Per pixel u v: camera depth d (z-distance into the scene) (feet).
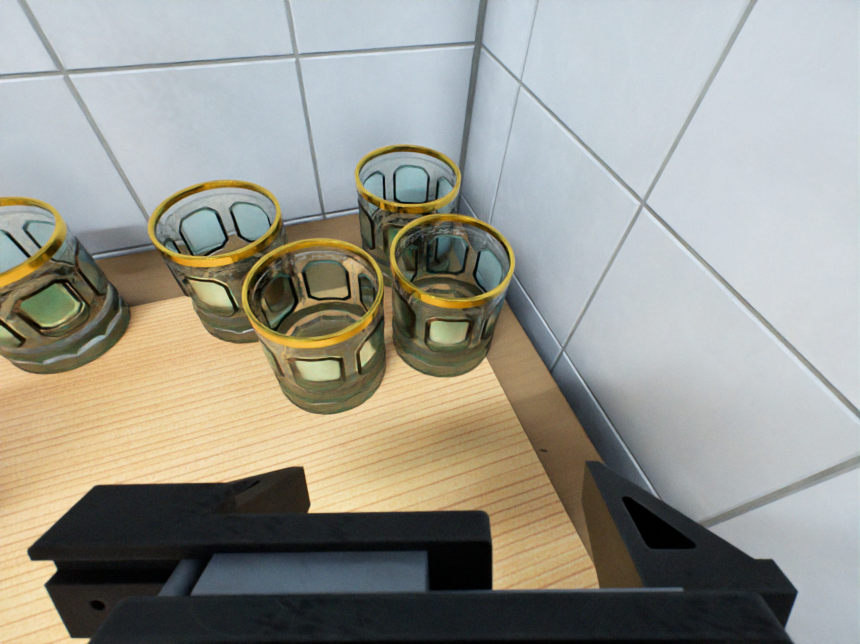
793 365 0.613
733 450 0.743
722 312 0.698
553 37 0.915
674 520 0.366
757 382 0.671
